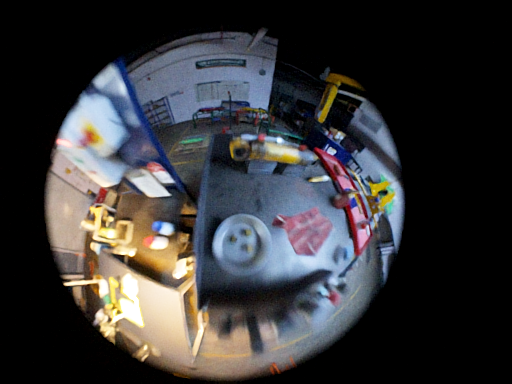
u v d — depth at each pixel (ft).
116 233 1.110
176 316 0.847
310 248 0.686
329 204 0.914
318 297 0.247
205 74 4.739
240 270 0.589
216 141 1.555
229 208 0.956
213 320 0.301
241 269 0.594
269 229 0.843
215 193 1.039
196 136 6.493
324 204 0.921
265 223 0.872
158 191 1.305
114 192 4.314
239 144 0.844
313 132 4.529
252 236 0.783
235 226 0.829
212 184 1.095
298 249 0.715
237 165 1.228
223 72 4.603
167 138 8.749
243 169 1.192
